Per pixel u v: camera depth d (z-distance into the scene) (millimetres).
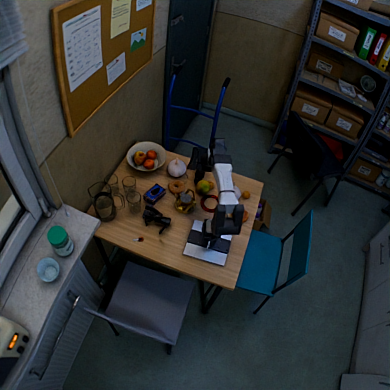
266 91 2757
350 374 1343
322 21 1636
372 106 2040
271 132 3045
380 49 1627
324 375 1470
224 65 2697
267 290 1471
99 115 1174
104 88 1102
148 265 1964
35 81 689
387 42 1502
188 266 1227
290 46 2270
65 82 831
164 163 1590
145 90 1553
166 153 1548
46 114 817
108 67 1058
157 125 1983
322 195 2553
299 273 1226
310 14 1891
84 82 943
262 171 2654
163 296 1399
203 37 2231
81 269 1208
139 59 1295
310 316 1802
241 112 3072
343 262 2110
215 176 1028
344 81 2123
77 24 725
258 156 2776
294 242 1457
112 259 1949
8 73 561
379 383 1069
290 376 1487
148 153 1551
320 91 2331
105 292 1785
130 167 1546
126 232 1297
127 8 955
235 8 2155
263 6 2038
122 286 1404
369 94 2209
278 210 2388
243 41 2415
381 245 1790
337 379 1441
